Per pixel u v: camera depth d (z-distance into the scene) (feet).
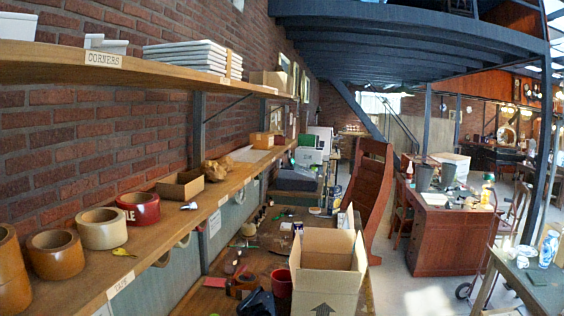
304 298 3.060
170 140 3.582
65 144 1.904
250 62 6.662
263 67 7.855
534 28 6.734
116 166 2.585
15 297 0.763
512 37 6.378
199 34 4.025
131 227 1.871
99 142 2.312
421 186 10.903
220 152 5.339
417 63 13.594
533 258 4.754
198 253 4.222
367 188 10.719
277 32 9.217
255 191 7.405
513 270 4.485
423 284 8.796
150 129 3.132
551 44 11.083
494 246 10.943
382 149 9.943
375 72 19.750
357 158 11.469
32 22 0.787
